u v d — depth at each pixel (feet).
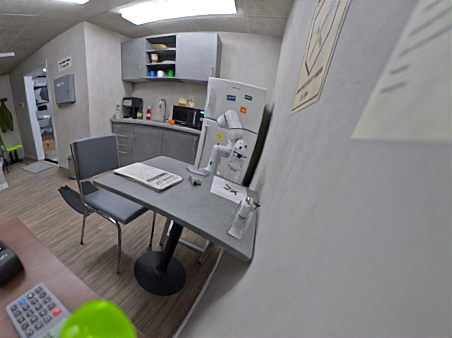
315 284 0.288
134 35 4.068
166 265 3.693
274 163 1.551
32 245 1.463
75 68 4.929
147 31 3.526
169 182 2.211
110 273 4.115
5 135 11.237
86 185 7.719
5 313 0.997
